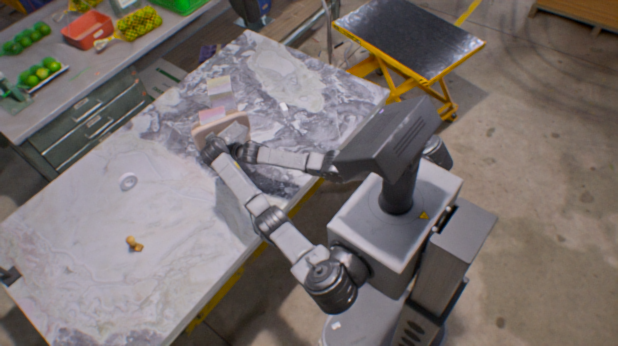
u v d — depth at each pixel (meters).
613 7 2.843
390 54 2.152
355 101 1.837
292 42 3.047
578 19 3.034
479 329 1.911
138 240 1.509
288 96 1.892
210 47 2.931
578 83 2.790
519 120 2.638
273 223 1.164
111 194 1.644
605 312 1.901
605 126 2.551
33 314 1.370
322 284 0.882
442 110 2.526
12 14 3.802
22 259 1.500
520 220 2.222
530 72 2.890
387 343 1.668
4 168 2.772
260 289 2.119
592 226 2.163
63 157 1.955
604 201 2.244
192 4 2.111
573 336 1.853
